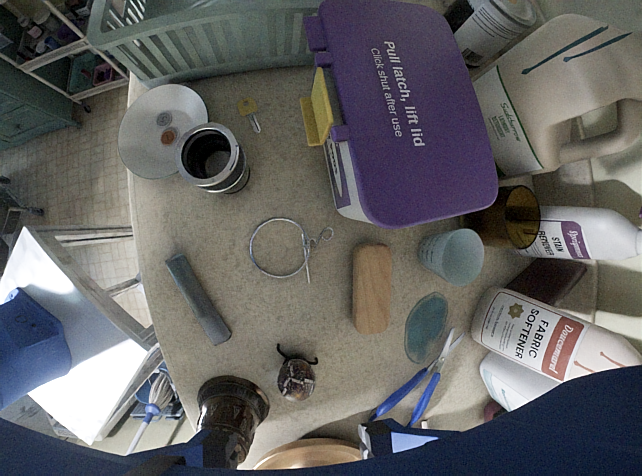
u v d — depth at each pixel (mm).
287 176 252
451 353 287
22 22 441
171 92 211
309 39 133
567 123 177
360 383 265
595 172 215
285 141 252
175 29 148
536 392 193
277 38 246
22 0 409
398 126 138
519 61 163
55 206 942
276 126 250
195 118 224
